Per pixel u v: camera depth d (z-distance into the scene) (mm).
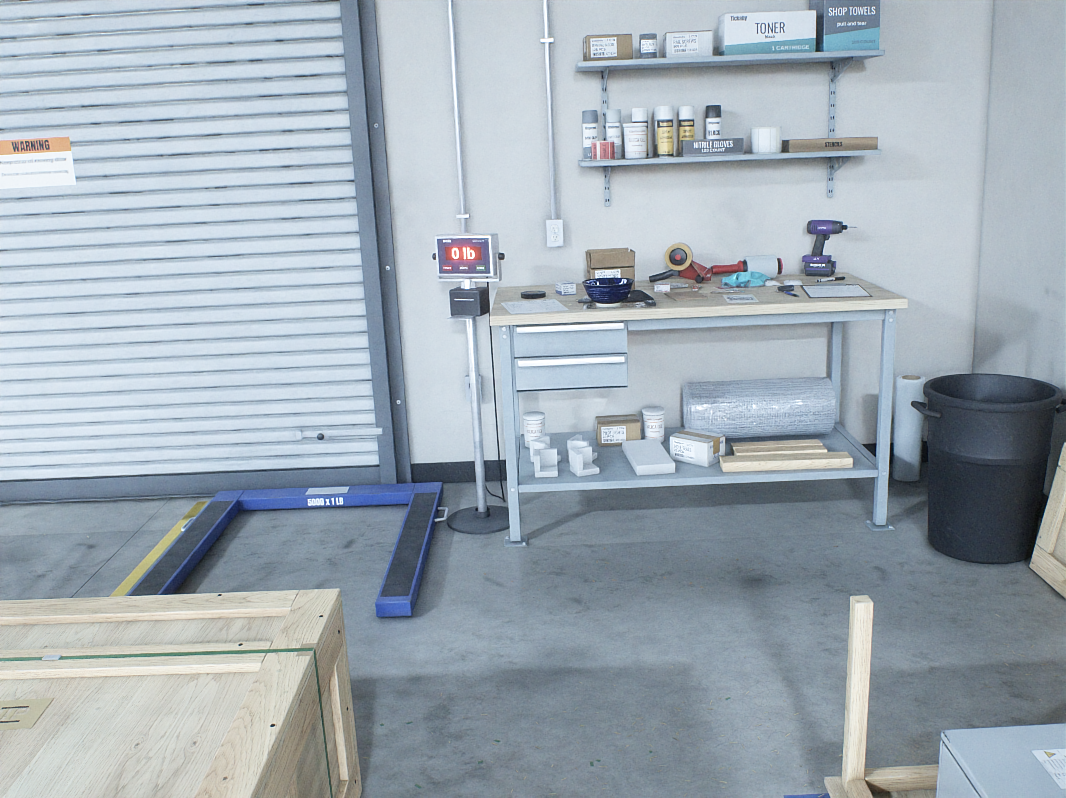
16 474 4597
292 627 2016
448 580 3632
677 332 4500
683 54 3950
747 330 4499
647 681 2900
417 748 2625
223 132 4215
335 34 4117
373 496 4375
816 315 3714
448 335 4499
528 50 4191
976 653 2960
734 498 4312
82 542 4137
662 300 3850
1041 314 3878
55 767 1608
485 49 4189
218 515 4184
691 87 4232
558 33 4174
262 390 4501
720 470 3935
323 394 4506
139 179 4261
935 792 2182
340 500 4378
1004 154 4123
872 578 3489
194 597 2171
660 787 2423
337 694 2122
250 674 1878
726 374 4550
